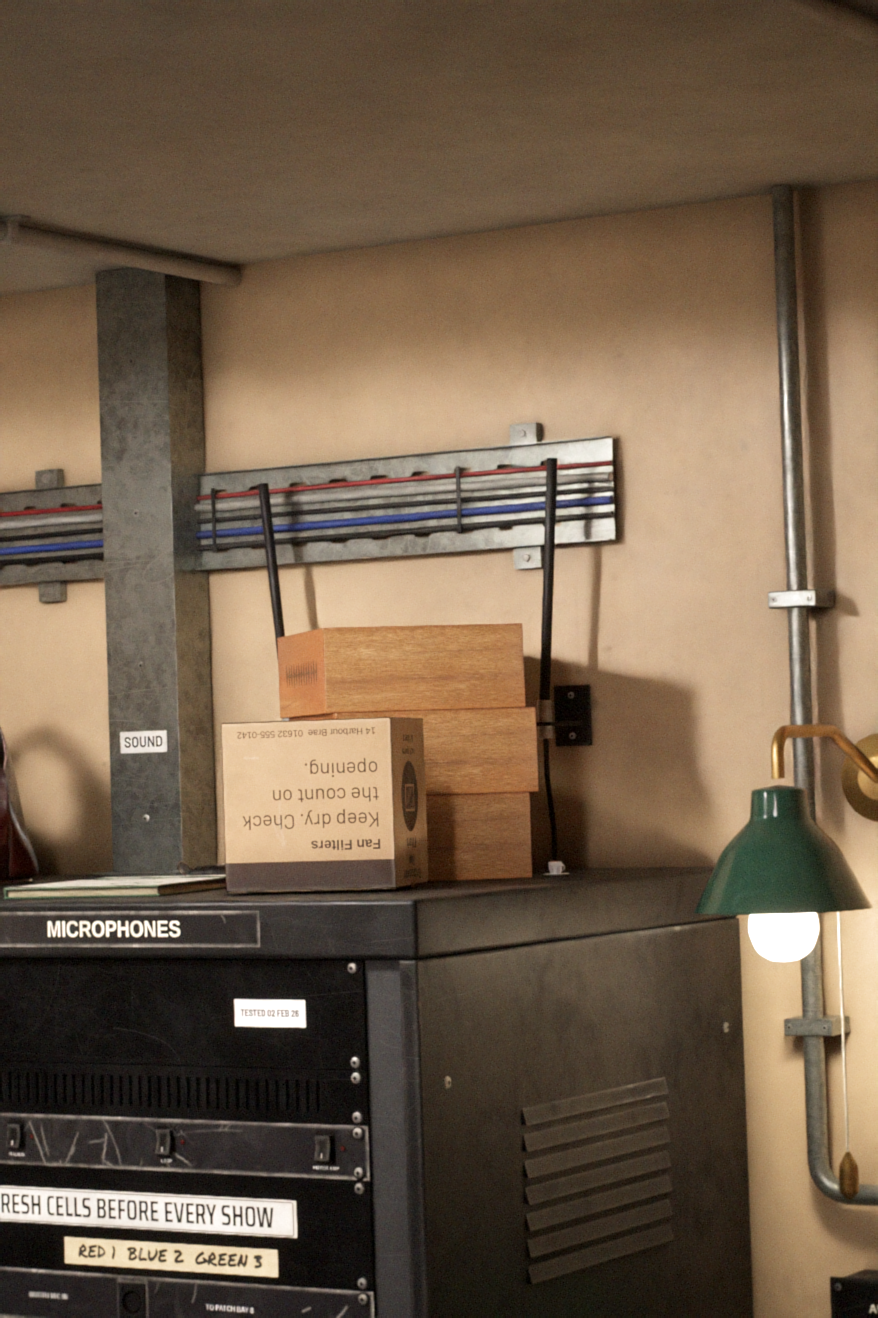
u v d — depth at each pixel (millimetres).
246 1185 2629
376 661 2908
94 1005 2713
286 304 3327
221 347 3370
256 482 3329
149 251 3227
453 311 3221
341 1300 2580
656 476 3100
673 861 3086
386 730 2687
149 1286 2680
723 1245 2973
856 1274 2945
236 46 2347
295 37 2325
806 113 2663
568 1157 2725
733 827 3053
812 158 2866
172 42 2328
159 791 3323
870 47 2421
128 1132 2693
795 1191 3016
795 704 2977
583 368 3143
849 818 2990
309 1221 2597
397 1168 2557
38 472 3480
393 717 2698
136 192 2923
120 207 2997
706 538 3071
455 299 3220
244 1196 2630
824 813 3004
